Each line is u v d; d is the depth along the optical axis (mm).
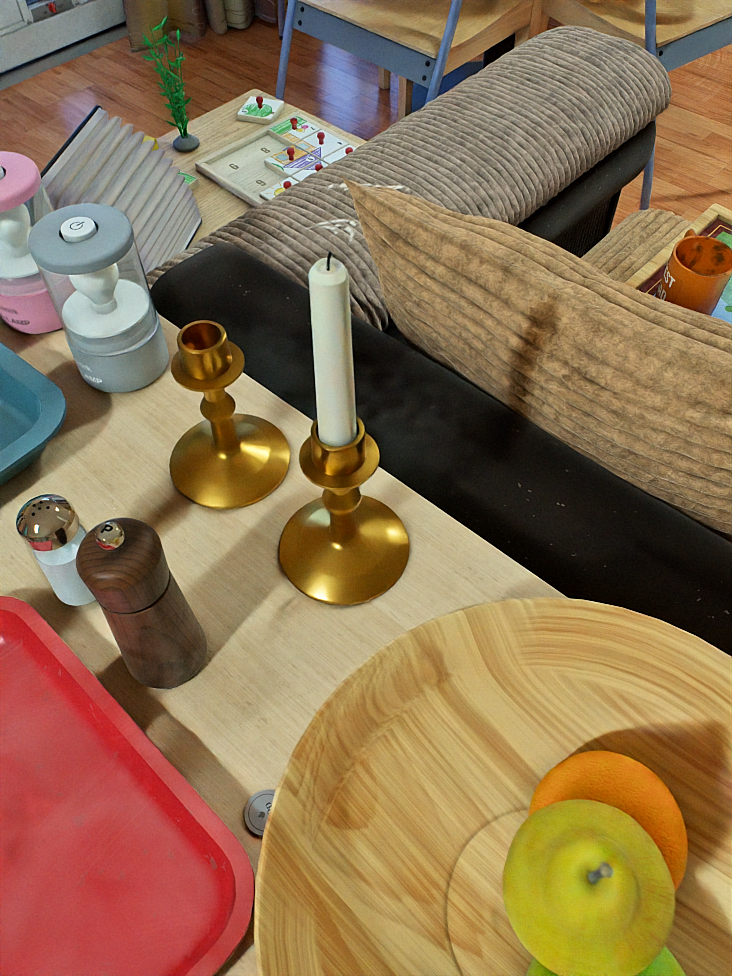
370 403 683
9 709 468
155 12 2534
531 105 1117
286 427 602
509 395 685
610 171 1204
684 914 391
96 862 417
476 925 396
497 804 427
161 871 414
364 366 709
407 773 418
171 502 561
